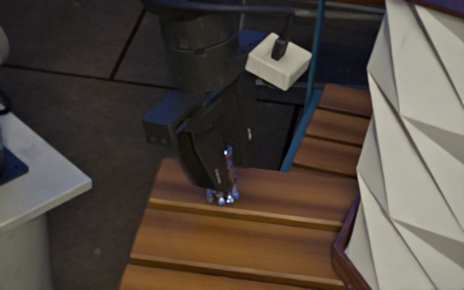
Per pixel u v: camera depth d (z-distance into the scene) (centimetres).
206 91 88.0
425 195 78.6
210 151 90.3
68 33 249.5
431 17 70.1
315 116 149.4
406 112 74.4
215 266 89.6
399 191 79.2
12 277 110.3
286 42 83.9
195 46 85.9
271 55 84.6
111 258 195.7
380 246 84.2
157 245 91.2
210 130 89.8
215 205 95.0
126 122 225.3
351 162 142.2
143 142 220.5
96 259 195.5
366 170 82.8
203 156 89.5
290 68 84.4
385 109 78.7
